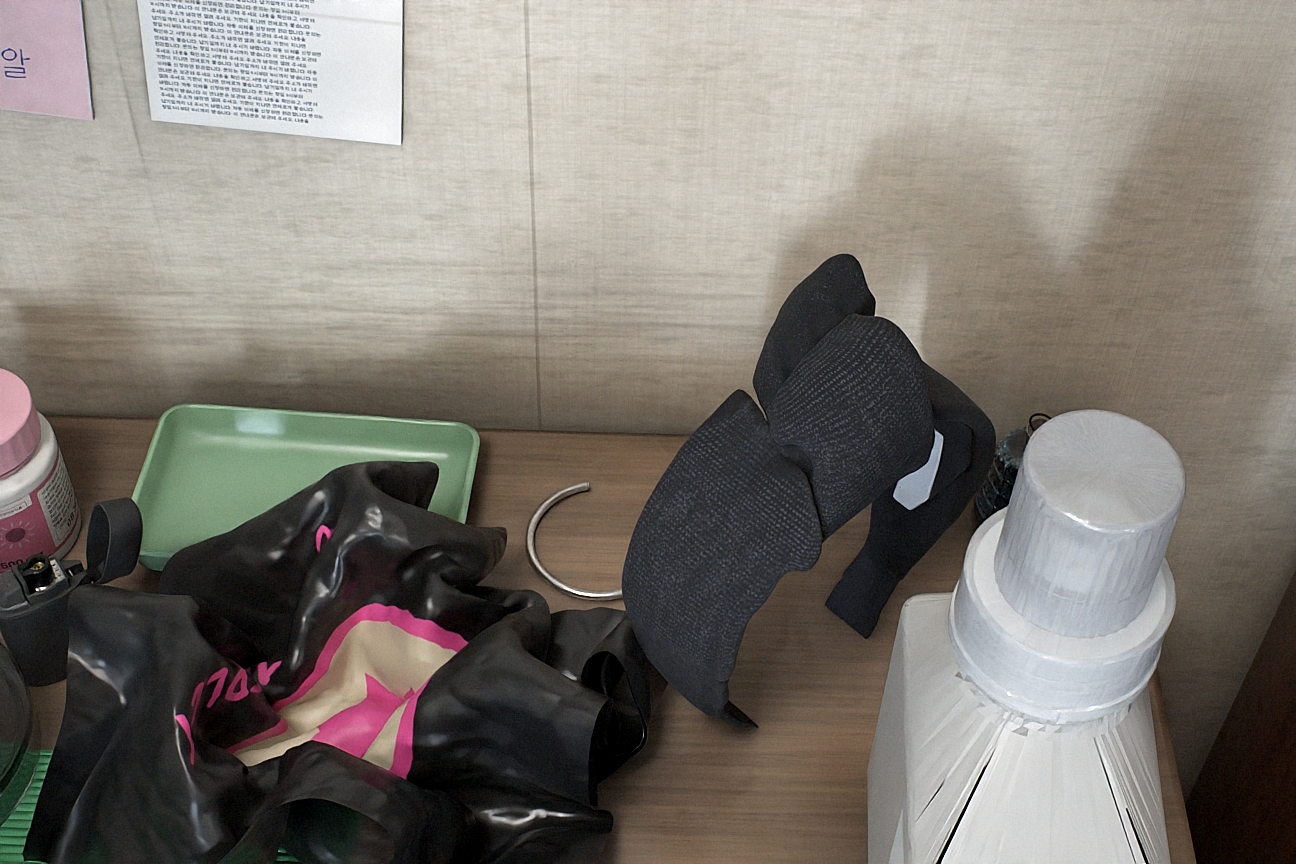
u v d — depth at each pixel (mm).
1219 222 718
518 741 625
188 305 763
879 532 727
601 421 813
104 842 630
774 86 673
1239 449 819
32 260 746
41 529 731
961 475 688
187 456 786
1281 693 873
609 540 766
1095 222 719
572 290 753
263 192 716
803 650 731
